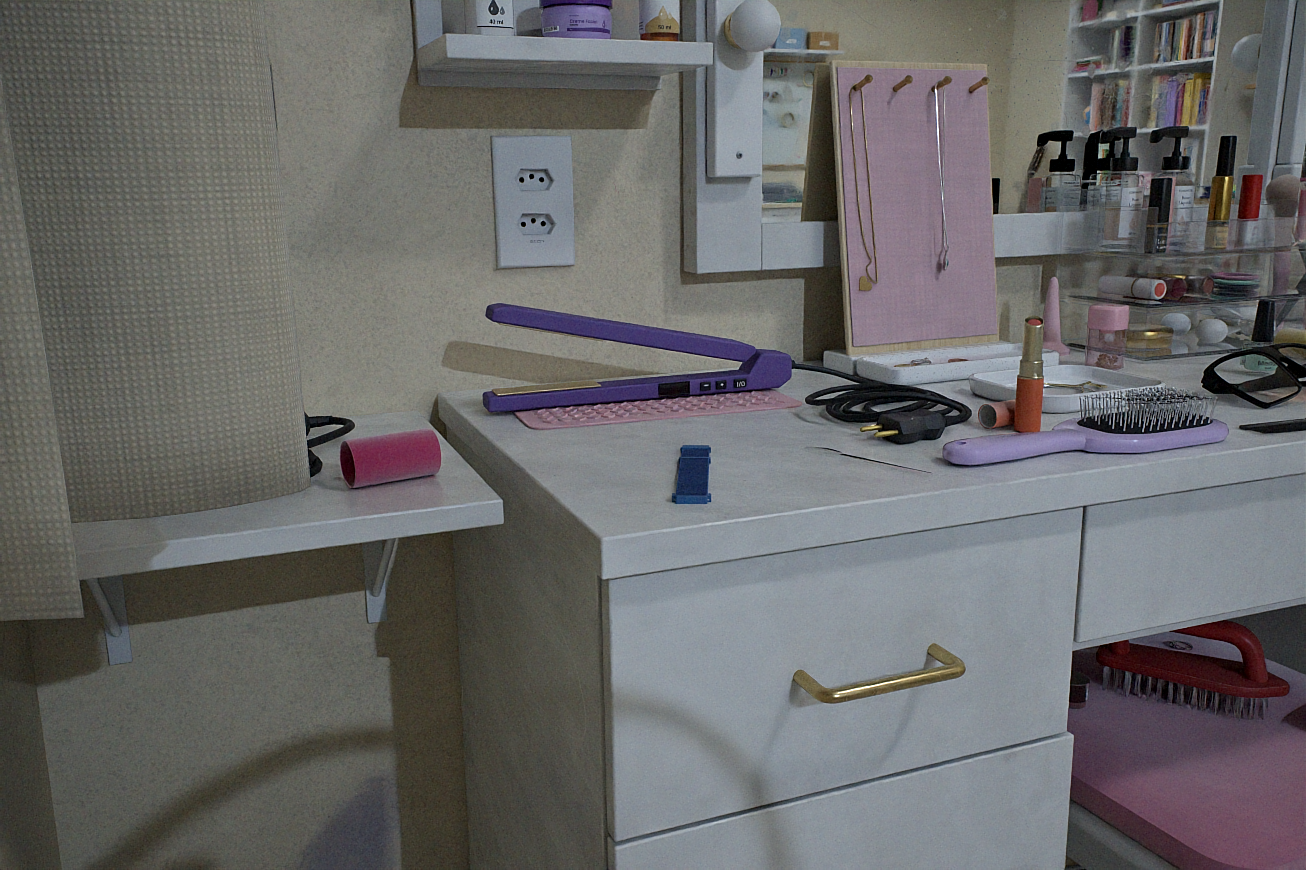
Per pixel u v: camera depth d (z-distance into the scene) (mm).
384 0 940
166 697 992
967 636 738
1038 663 767
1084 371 1023
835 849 733
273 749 1038
